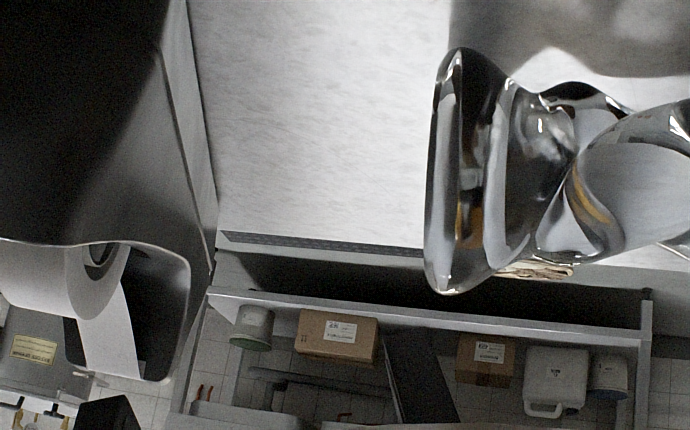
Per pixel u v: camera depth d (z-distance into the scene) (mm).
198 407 2936
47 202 130
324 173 240
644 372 2638
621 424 3088
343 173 238
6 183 129
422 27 163
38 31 134
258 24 172
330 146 222
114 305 231
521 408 3268
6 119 131
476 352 2905
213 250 274
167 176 177
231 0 165
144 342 257
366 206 258
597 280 2774
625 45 156
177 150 177
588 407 3216
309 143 223
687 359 3210
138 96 141
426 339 68
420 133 206
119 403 68
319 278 3300
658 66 160
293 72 188
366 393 3311
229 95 204
